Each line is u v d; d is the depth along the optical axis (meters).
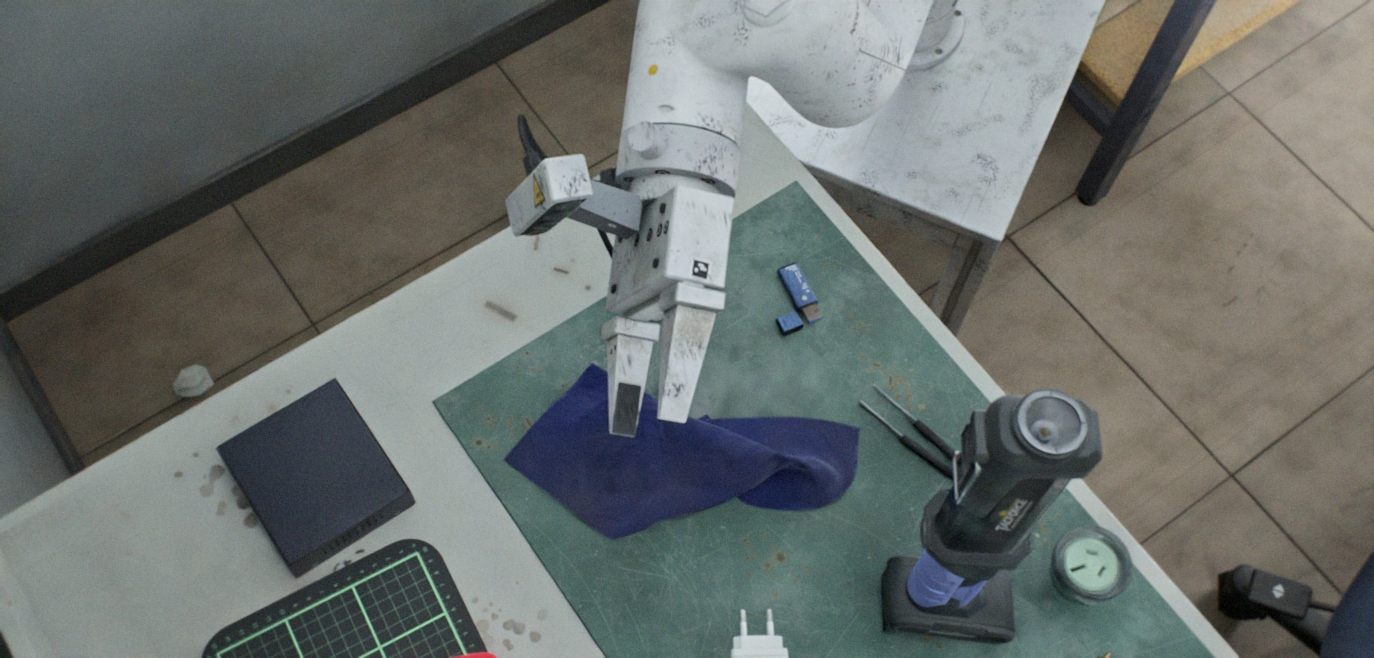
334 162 2.080
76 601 0.992
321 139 2.053
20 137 1.715
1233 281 2.025
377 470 1.008
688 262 0.786
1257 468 1.896
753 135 1.184
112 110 1.774
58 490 1.029
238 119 1.930
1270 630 1.797
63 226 1.884
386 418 1.060
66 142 1.769
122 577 1.001
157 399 1.904
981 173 1.394
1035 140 1.413
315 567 1.007
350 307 1.972
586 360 1.083
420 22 2.003
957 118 1.423
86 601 0.993
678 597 1.000
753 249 1.131
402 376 1.076
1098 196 2.044
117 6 1.650
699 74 0.830
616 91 2.151
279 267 1.998
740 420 1.061
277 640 0.980
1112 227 2.061
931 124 1.419
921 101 1.431
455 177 2.074
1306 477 1.892
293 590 0.999
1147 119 1.886
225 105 1.893
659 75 0.833
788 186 1.159
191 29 1.749
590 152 2.100
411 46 2.032
